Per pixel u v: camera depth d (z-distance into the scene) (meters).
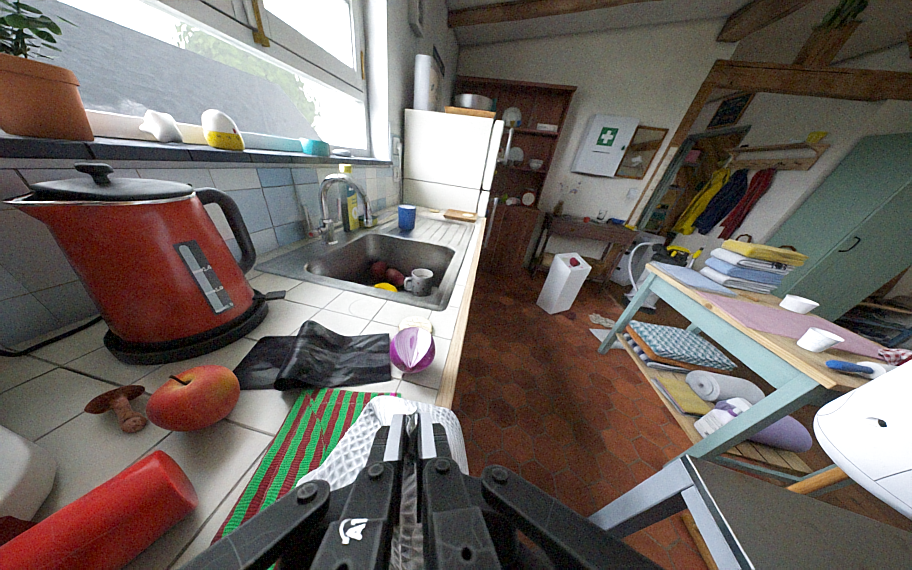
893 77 1.725
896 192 1.695
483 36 1.990
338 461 0.213
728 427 0.869
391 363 0.347
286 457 0.217
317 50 0.780
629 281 2.968
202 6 0.484
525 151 2.433
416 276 0.802
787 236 2.246
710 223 2.861
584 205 2.593
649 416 1.322
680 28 1.827
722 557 0.270
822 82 1.808
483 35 1.975
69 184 0.231
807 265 2.069
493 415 1.209
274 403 0.274
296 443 0.228
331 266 0.687
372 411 0.263
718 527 0.280
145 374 0.285
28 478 0.172
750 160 2.645
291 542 0.052
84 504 0.147
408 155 1.339
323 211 0.668
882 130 1.868
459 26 1.846
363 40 0.995
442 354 0.376
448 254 0.856
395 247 0.893
